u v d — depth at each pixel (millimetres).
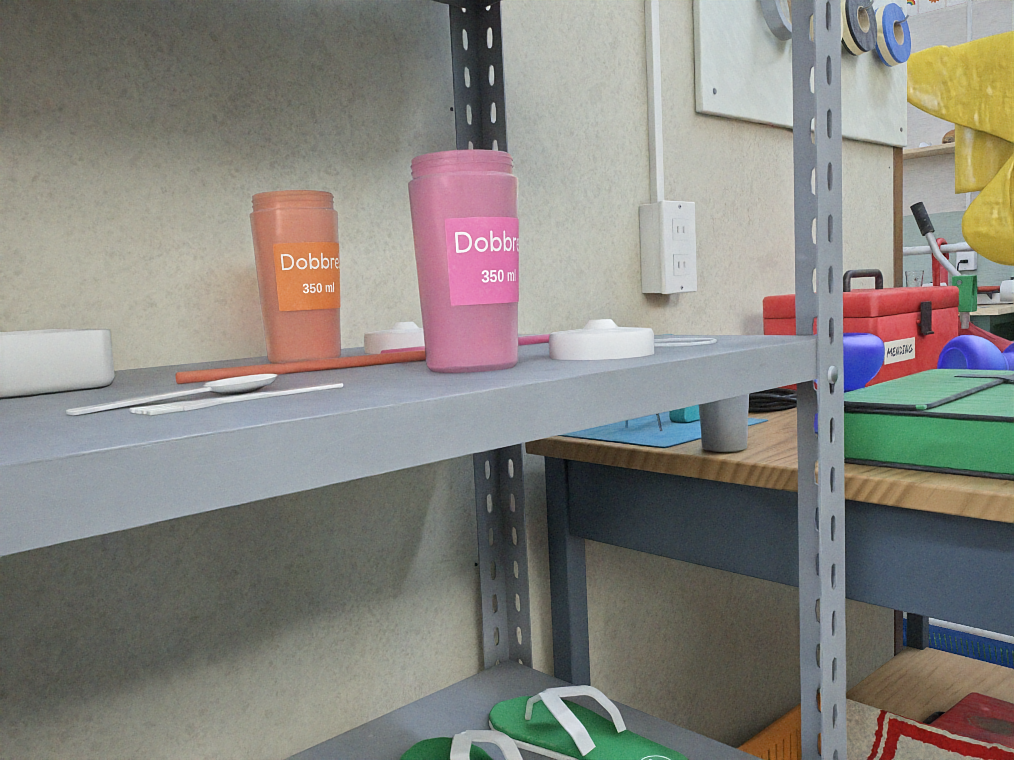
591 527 979
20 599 671
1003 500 643
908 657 1702
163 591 747
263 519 808
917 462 729
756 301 1372
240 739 802
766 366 604
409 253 908
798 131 681
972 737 1289
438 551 953
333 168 842
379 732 846
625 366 510
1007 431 679
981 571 683
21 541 289
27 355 505
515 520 966
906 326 1231
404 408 394
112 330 709
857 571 757
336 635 868
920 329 1264
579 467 982
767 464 784
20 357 502
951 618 704
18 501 288
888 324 1190
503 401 435
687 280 1174
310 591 846
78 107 684
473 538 987
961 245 2071
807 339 649
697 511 872
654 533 915
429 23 913
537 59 1022
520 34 1002
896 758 1210
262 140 791
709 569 1315
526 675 954
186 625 762
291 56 807
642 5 1149
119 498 310
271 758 825
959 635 2022
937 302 1301
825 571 672
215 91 759
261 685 814
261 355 799
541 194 1037
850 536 758
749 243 1351
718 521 855
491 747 808
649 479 912
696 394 549
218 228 766
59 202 678
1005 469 683
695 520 875
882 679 1616
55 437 338
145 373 642
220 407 409
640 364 518
